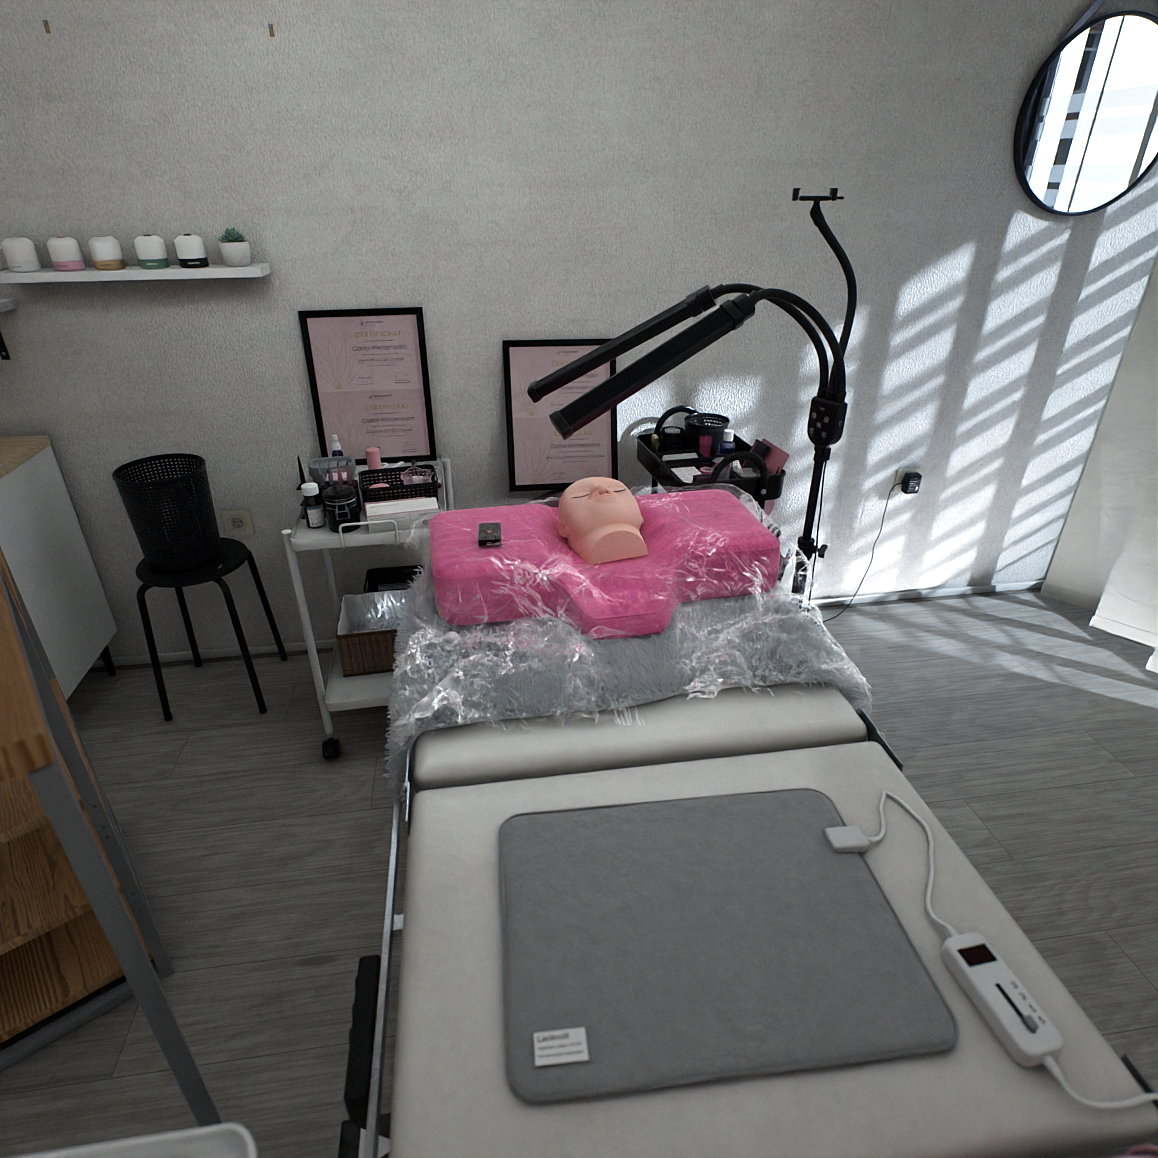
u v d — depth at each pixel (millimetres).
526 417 2138
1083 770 1947
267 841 1758
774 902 838
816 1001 738
